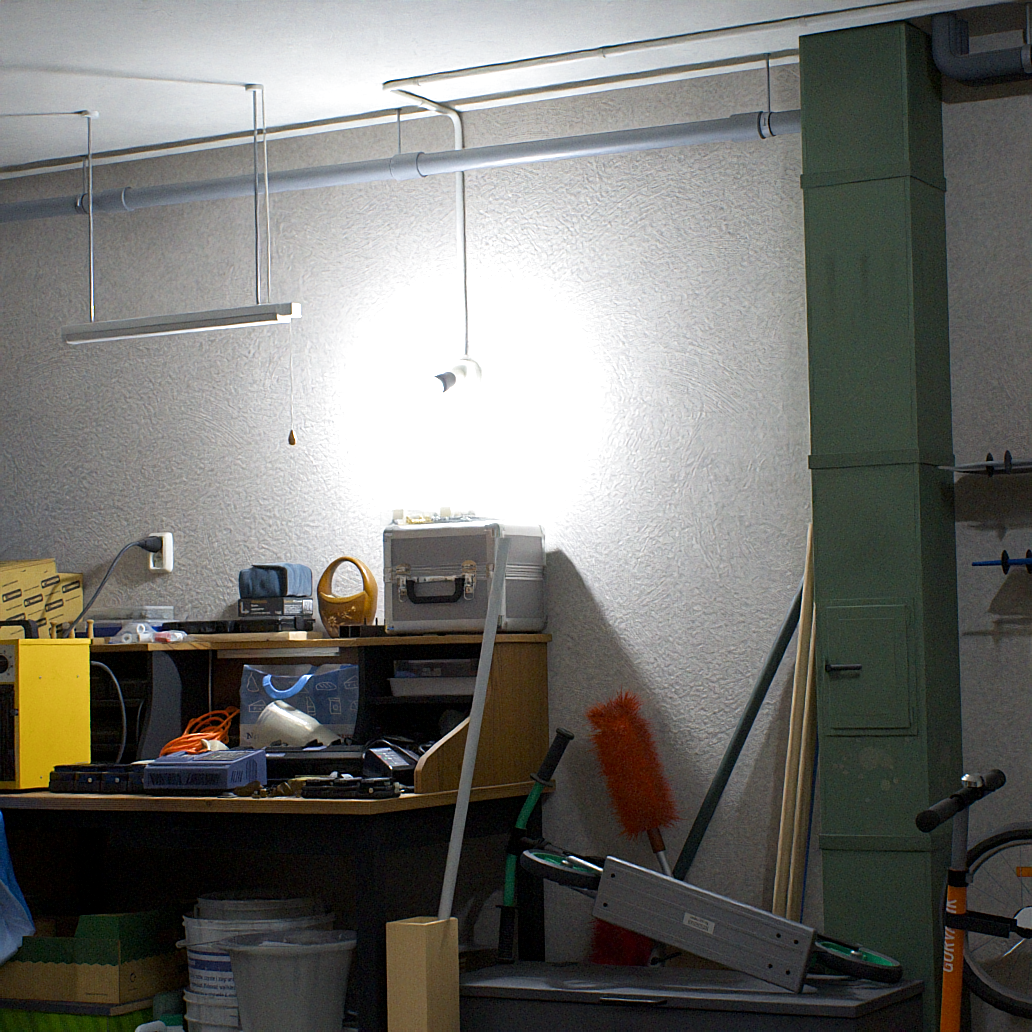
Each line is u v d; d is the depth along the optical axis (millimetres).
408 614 5600
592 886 5087
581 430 5697
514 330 5796
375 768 5271
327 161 6077
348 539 6002
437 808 5276
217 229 6234
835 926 5108
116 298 6385
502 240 5822
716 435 5528
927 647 5055
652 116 5639
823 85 5196
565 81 5602
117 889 6307
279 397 6120
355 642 5780
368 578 5878
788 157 5468
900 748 5054
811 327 5188
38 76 5447
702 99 5578
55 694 5646
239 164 6208
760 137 5372
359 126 6031
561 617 5704
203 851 6178
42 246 6515
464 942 5796
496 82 5597
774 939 4835
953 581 5215
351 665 5819
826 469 5158
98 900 6253
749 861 5447
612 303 5671
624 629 5622
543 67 5464
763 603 5455
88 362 6422
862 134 5149
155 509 6296
